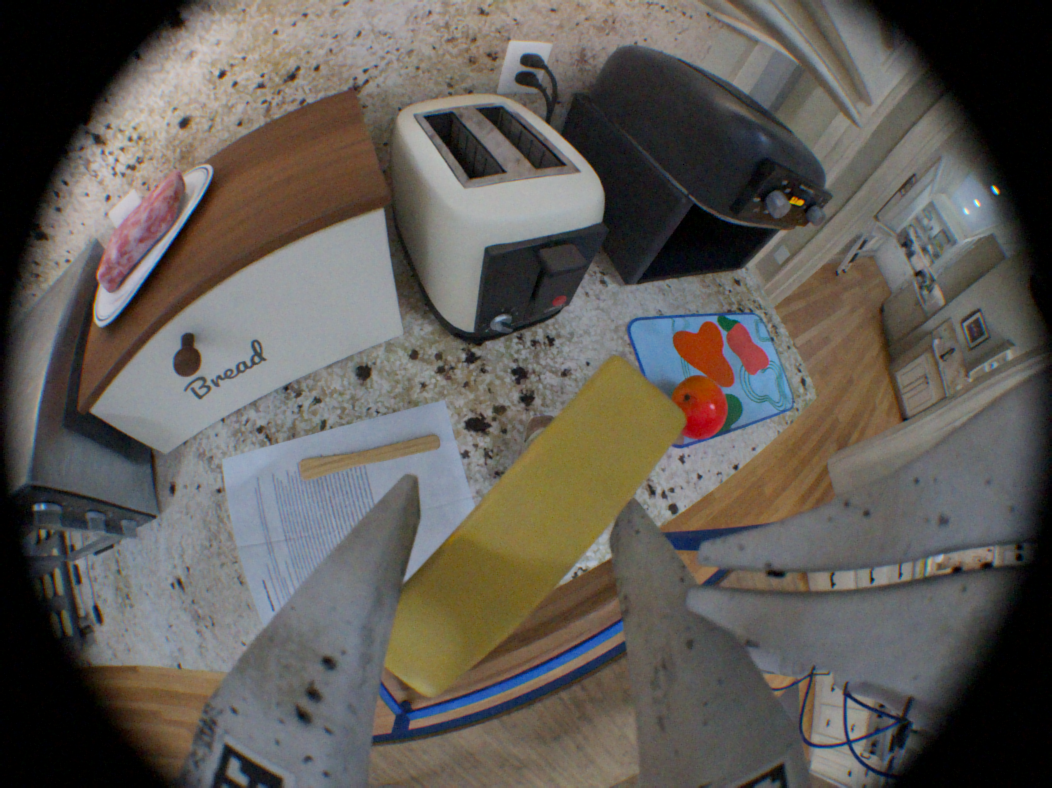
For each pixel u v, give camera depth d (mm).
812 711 1035
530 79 353
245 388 303
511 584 89
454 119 303
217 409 295
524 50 313
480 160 299
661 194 342
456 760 307
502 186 262
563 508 95
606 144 380
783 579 496
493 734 340
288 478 328
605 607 1202
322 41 157
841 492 1552
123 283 120
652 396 104
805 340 1939
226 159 194
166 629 176
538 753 334
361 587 63
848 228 1024
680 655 56
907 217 2097
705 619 65
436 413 385
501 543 91
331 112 232
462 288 319
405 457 364
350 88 272
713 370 478
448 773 290
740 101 222
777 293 1697
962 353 1133
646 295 496
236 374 273
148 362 158
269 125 219
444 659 82
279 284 221
